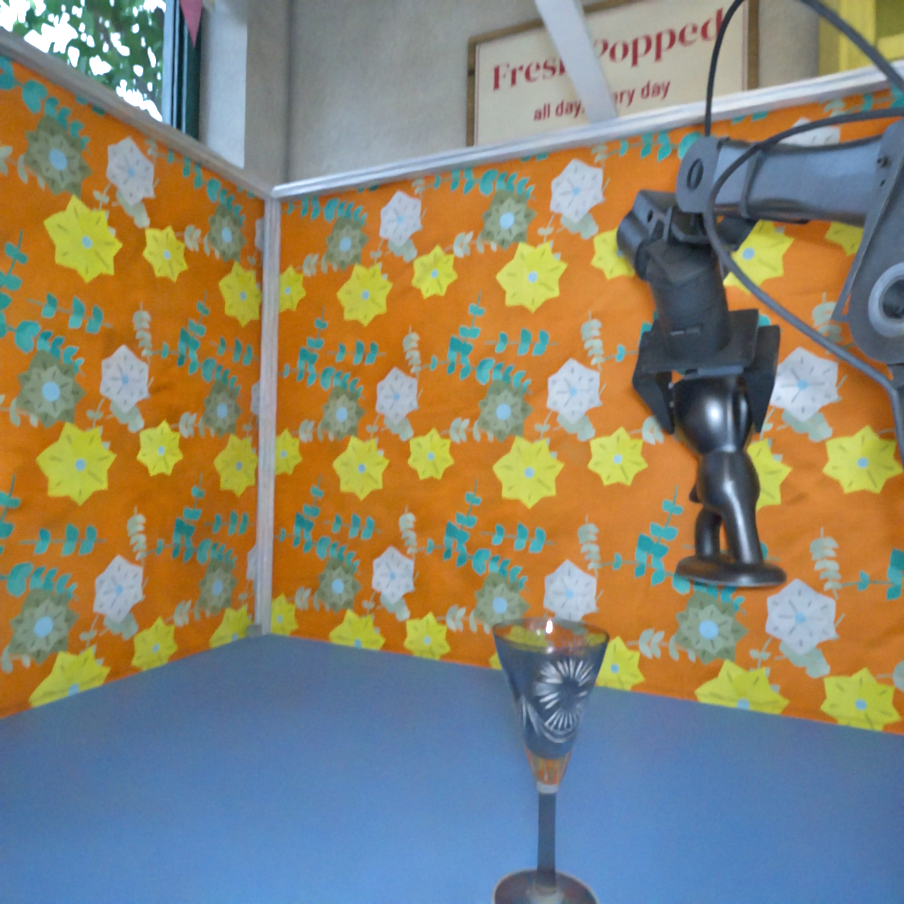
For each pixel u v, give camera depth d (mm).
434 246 983
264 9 2012
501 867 470
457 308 964
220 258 1008
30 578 746
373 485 1018
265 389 1093
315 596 1059
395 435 1003
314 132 2077
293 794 567
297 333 1087
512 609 917
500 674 902
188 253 951
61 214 775
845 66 1123
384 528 1007
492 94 1817
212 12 1951
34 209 745
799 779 613
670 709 784
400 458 998
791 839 513
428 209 989
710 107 526
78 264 795
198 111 2009
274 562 1095
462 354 959
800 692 765
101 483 826
